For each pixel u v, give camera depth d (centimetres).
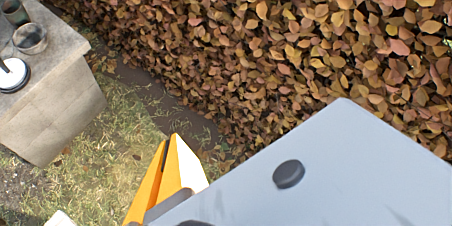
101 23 146.8
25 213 125.1
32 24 98.2
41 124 115.0
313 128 6.5
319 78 113.2
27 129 109.3
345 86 72.6
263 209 5.3
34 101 104.2
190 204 6.9
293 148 6.3
